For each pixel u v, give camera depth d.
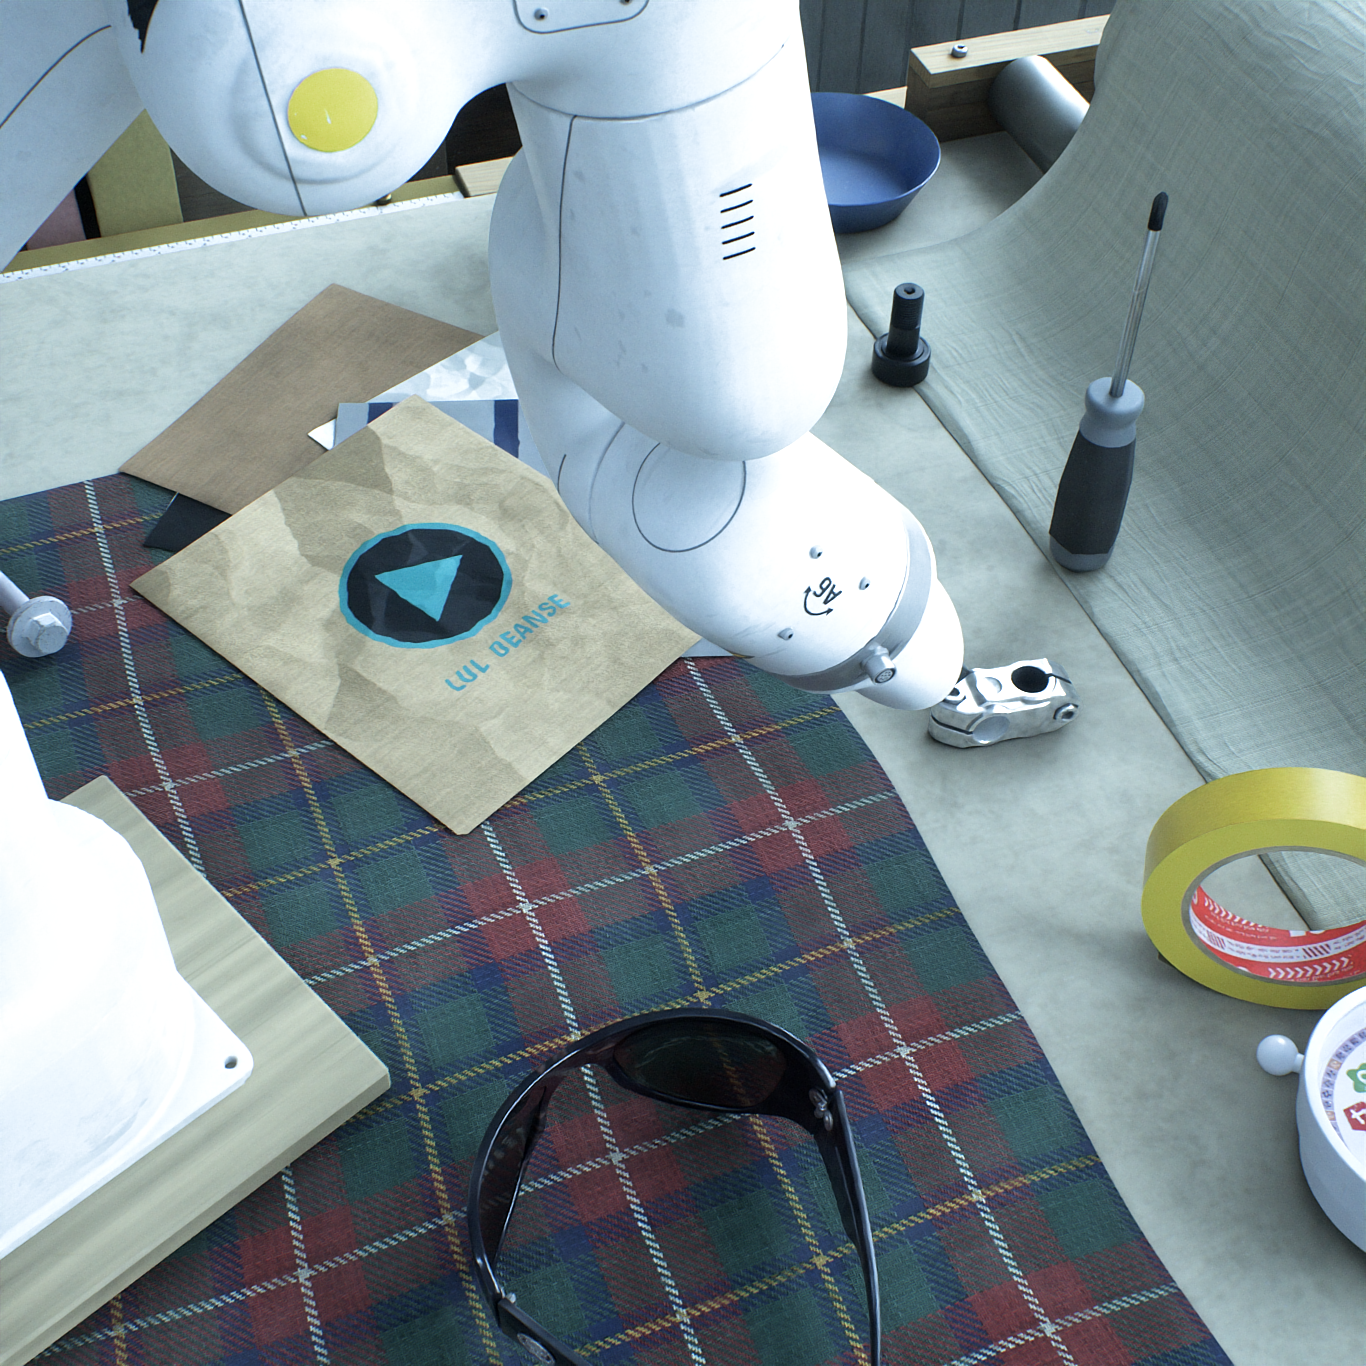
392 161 0.450
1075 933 0.755
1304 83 0.916
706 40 0.456
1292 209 0.908
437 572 0.878
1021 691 0.808
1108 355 0.992
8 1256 0.638
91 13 0.520
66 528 0.901
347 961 0.737
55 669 0.839
